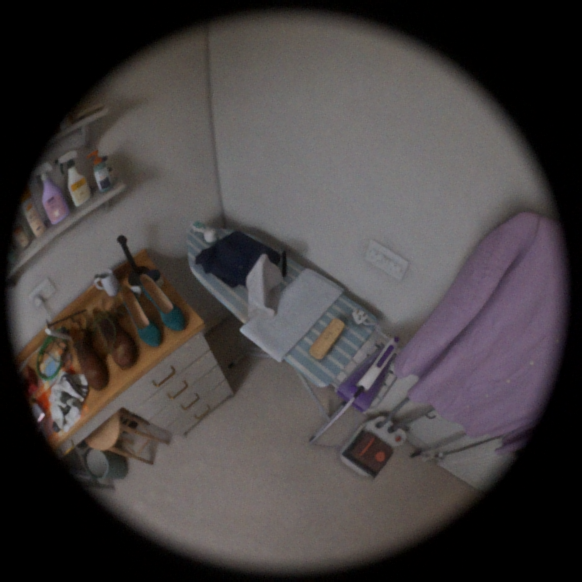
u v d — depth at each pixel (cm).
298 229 99.9
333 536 91.5
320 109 60.0
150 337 78.1
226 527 94.1
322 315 86.5
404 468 118.2
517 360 33.9
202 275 98.0
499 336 34.9
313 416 145.1
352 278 94.0
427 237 62.0
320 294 92.0
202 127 92.8
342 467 122.7
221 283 95.5
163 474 112.1
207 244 110.4
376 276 84.7
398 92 42.1
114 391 66.6
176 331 83.9
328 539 90.2
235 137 91.5
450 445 101.8
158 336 79.4
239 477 117.6
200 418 128.9
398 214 65.0
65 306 82.5
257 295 83.1
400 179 58.0
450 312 43.4
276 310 86.9
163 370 82.6
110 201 80.3
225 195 123.1
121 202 84.9
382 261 78.4
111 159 70.0
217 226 137.6
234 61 63.7
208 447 128.6
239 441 133.0
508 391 38.3
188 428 124.2
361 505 104.8
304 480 117.8
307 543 88.8
